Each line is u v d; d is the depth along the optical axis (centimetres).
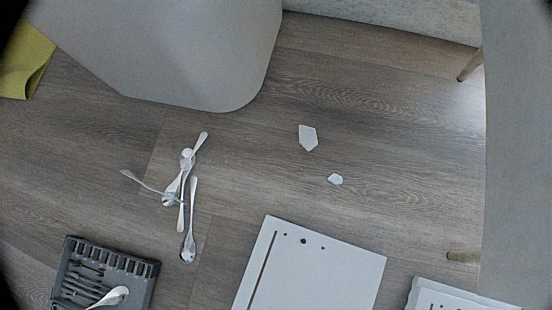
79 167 45.7
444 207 41.3
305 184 43.2
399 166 43.4
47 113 49.3
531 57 22.2
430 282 36.8
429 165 43.2
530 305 17.1
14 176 45.9
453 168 42.9
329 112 46.5
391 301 38.0
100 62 35.0
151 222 42.6
